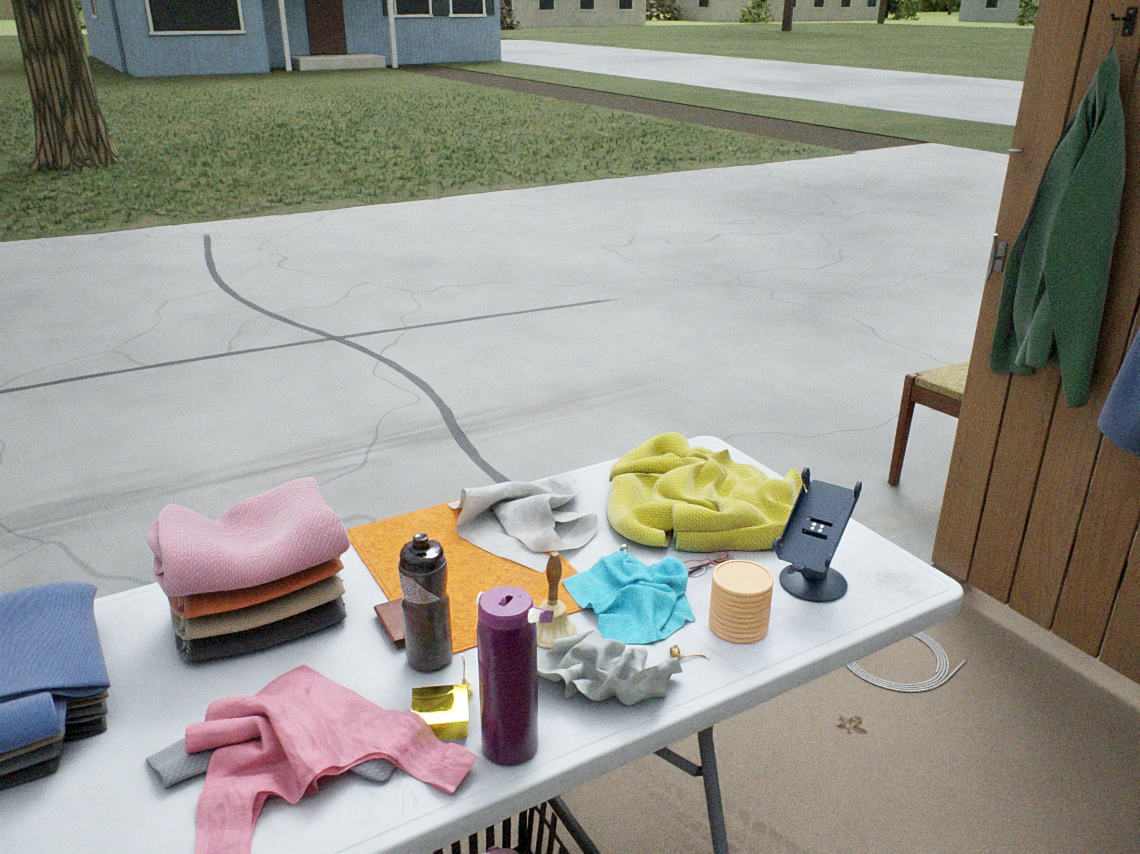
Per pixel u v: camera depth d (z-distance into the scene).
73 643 1.367
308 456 3.755
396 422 4.056
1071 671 2.568
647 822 2.096
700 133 12.463
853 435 3.946
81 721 1.310
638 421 4.071
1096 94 2.125
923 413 4.156
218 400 4.272
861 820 2.102
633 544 1.784
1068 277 2.243
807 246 6.927
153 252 6.724
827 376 4.558
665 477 1.892
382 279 6.098
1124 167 2.150
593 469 2.069
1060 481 2.502
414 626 1.405
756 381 4.497
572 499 1.943
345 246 6.897
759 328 5.215
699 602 1.613
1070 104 2.273
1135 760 2.269
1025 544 2.640
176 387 4.412
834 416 4.124
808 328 5.217
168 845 1.150
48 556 3.083
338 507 3.382
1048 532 2.567
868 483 3.557
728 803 2.146
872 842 2.048
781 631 1.540
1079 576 2.512
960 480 2.791
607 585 1.649
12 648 1.360
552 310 5.505
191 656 1.443
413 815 1.193
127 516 3.320
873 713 2.416
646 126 13.005
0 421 4.057
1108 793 2.175
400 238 7.127
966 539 2.819
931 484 3.551
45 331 5.142
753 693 1.422
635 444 3.862
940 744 2.317
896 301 5.682
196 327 5.209
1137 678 2.428
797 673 1.463
